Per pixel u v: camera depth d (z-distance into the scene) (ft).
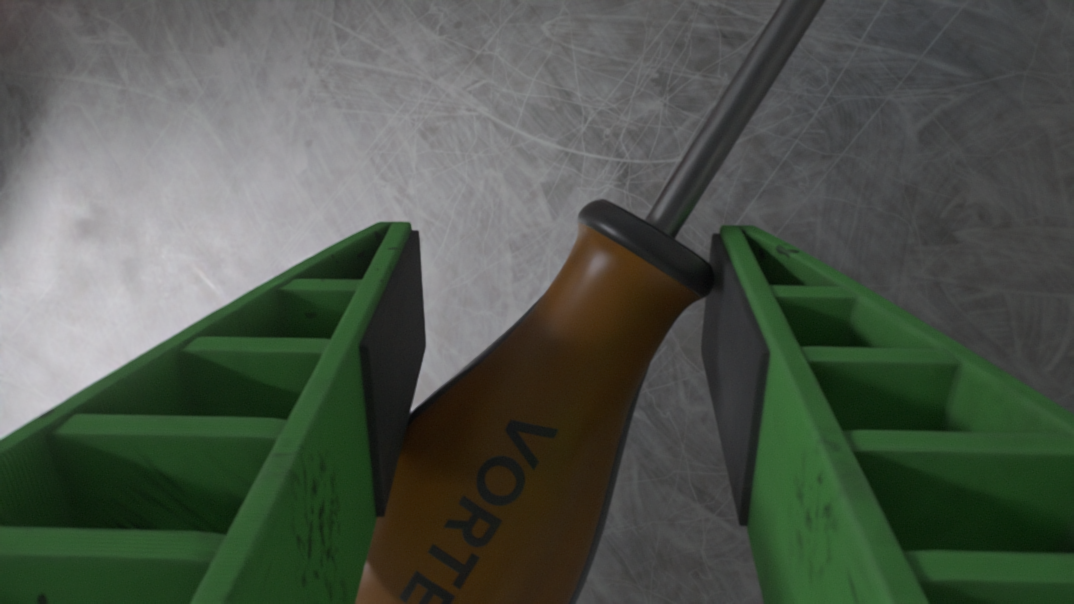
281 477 0.227
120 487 0.256
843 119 0.917
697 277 0.362
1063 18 0.870
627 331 0.364
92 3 1.300
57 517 0.257
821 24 0.946
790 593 0.266
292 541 0.230
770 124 0.940
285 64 1.163
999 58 0.881
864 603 0.201
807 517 0.249
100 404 0.266
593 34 1.030
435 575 0.346
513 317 0.986
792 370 0.277
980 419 0.278
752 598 0.847
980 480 0.242
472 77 1.069
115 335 1.156
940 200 0.870
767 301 0.323
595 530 0.372
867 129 0.907
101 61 1.269
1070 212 0.832
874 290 0.872
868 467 0.242
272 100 1.157
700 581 0.865
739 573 0.855
